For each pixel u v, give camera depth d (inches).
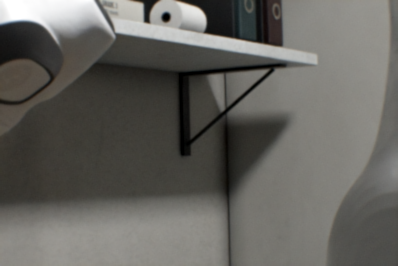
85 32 34.06
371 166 15.86
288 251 74.69
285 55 66.89
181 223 72.73
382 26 70.94
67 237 62.62
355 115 71.97
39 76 32.87
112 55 61.82
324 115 73.34
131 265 67.74
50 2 32.79
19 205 59.29
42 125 61.27
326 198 73.08
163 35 55.68
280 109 75.39
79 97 64.22
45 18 32.23
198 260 74.27
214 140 76.78
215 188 76.59
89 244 64.31
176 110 72.89
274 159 75.56
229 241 77.85
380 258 14.67
